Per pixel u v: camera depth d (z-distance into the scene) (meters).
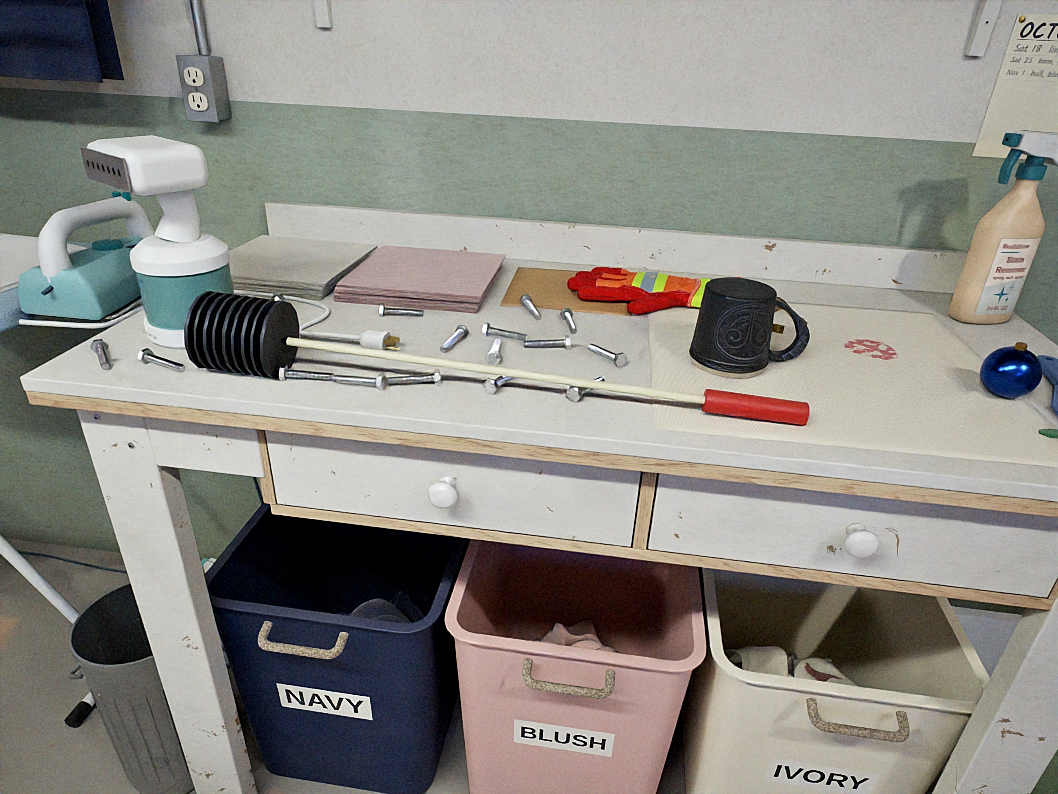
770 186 1.171
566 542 0.826
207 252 0.840
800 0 1.043
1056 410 0.797
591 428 0.734
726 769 1.091
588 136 1.175
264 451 0.827
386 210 1.263
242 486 1.646
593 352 0.908
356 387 0.796
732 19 1.067
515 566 1.450
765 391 0.826
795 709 0.998
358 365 0.847
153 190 0.762
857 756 1.030
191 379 0.798
